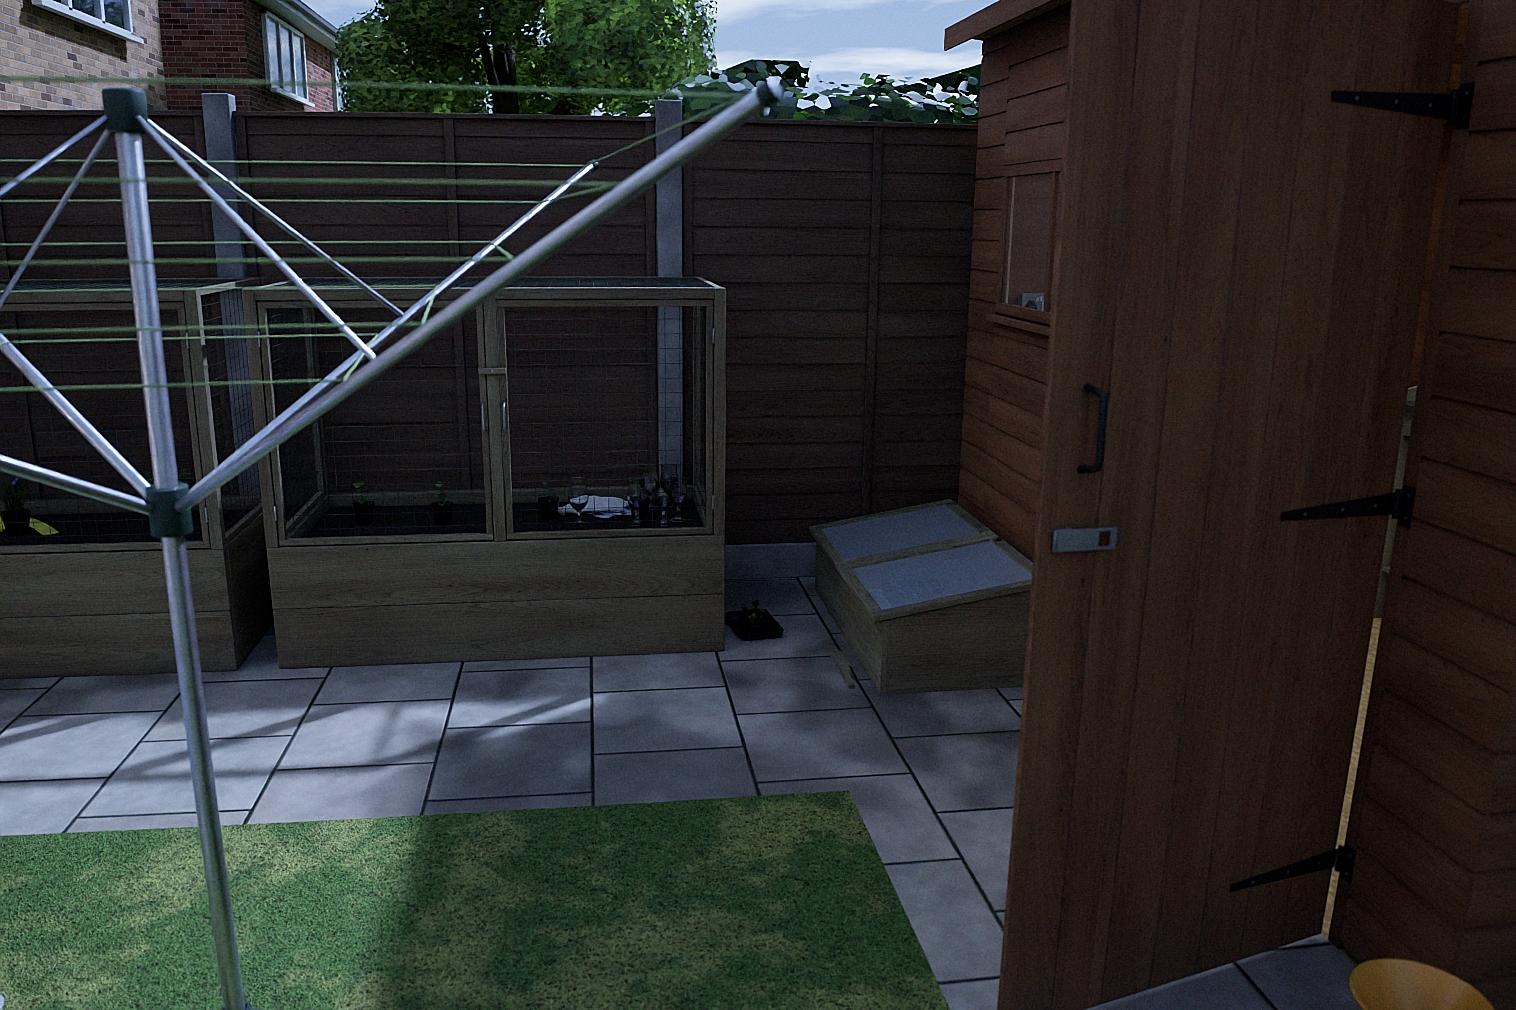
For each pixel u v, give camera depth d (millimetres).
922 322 4750
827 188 4557
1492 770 1964
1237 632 2107
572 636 3982
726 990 2268
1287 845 2312
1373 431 2123
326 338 4422
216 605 3777
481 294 1395
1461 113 1990
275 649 4042
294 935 2419
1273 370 1990
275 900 2544
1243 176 1864
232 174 4189
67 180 1128
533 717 3518
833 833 2865
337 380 1570
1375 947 2276
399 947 2387
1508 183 1893
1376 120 1948
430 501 4549
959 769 3209
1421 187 2026
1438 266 2065
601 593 3959
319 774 3133
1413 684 2160
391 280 4323
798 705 3628
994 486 4451
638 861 2729
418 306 2272
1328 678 2238
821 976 2314
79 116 4104
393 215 4347
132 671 3791
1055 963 2134
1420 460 2129
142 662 3788
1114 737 2048
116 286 3780
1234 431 1987
